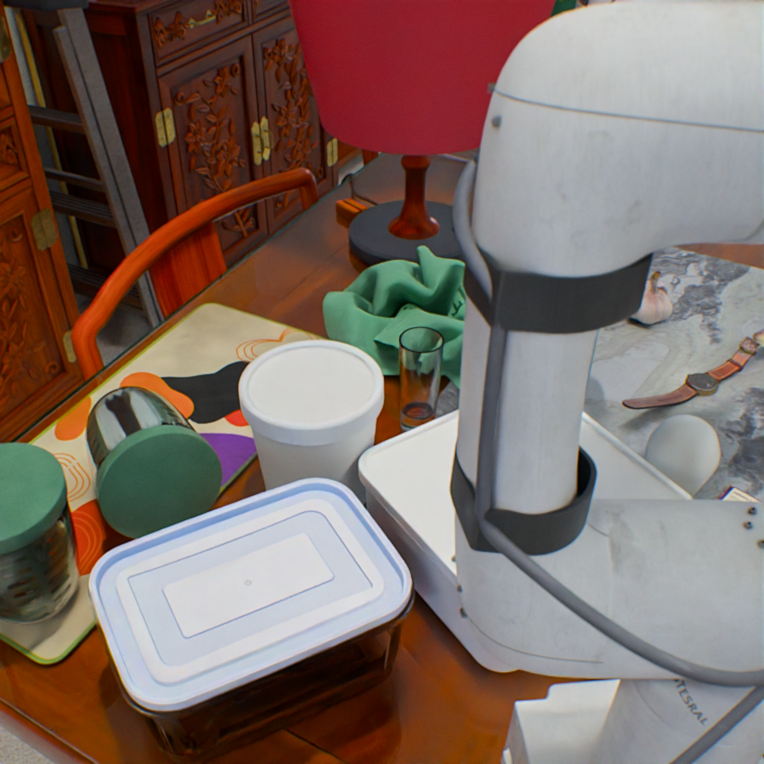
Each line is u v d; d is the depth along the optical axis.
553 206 0.262
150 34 1.934
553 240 0.266
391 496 0.659
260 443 0.699
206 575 0.580
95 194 2.323
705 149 0.248
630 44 0.248
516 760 0.526
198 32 2.077
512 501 0.315
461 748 0.588
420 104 0.864
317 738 0.599
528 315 0.278
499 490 0.316
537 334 0.282
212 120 2.233
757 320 0.951
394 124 0.889
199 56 2.100
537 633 0.343
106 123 1.778
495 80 0.861
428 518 0.645
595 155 0.252
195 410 0.868
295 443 0.662
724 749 0.393
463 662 0.641
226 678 0.513
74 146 2.253
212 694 0.511
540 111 0.257
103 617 0.551
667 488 0.657
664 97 0.245
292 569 0.581
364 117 0.898
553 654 0.349
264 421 0.662
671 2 0.258
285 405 0.681
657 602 0.338
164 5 1.925
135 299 2.138
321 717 0.611
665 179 0.254
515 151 0.266
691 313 0.966
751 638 0.338
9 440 1.982
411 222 1.073
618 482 0.664
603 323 0.286
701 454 0.656
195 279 1.267
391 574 0.578
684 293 0.998
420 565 0.654
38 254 1.872
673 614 0.338
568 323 0.279
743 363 0.879
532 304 0.276
